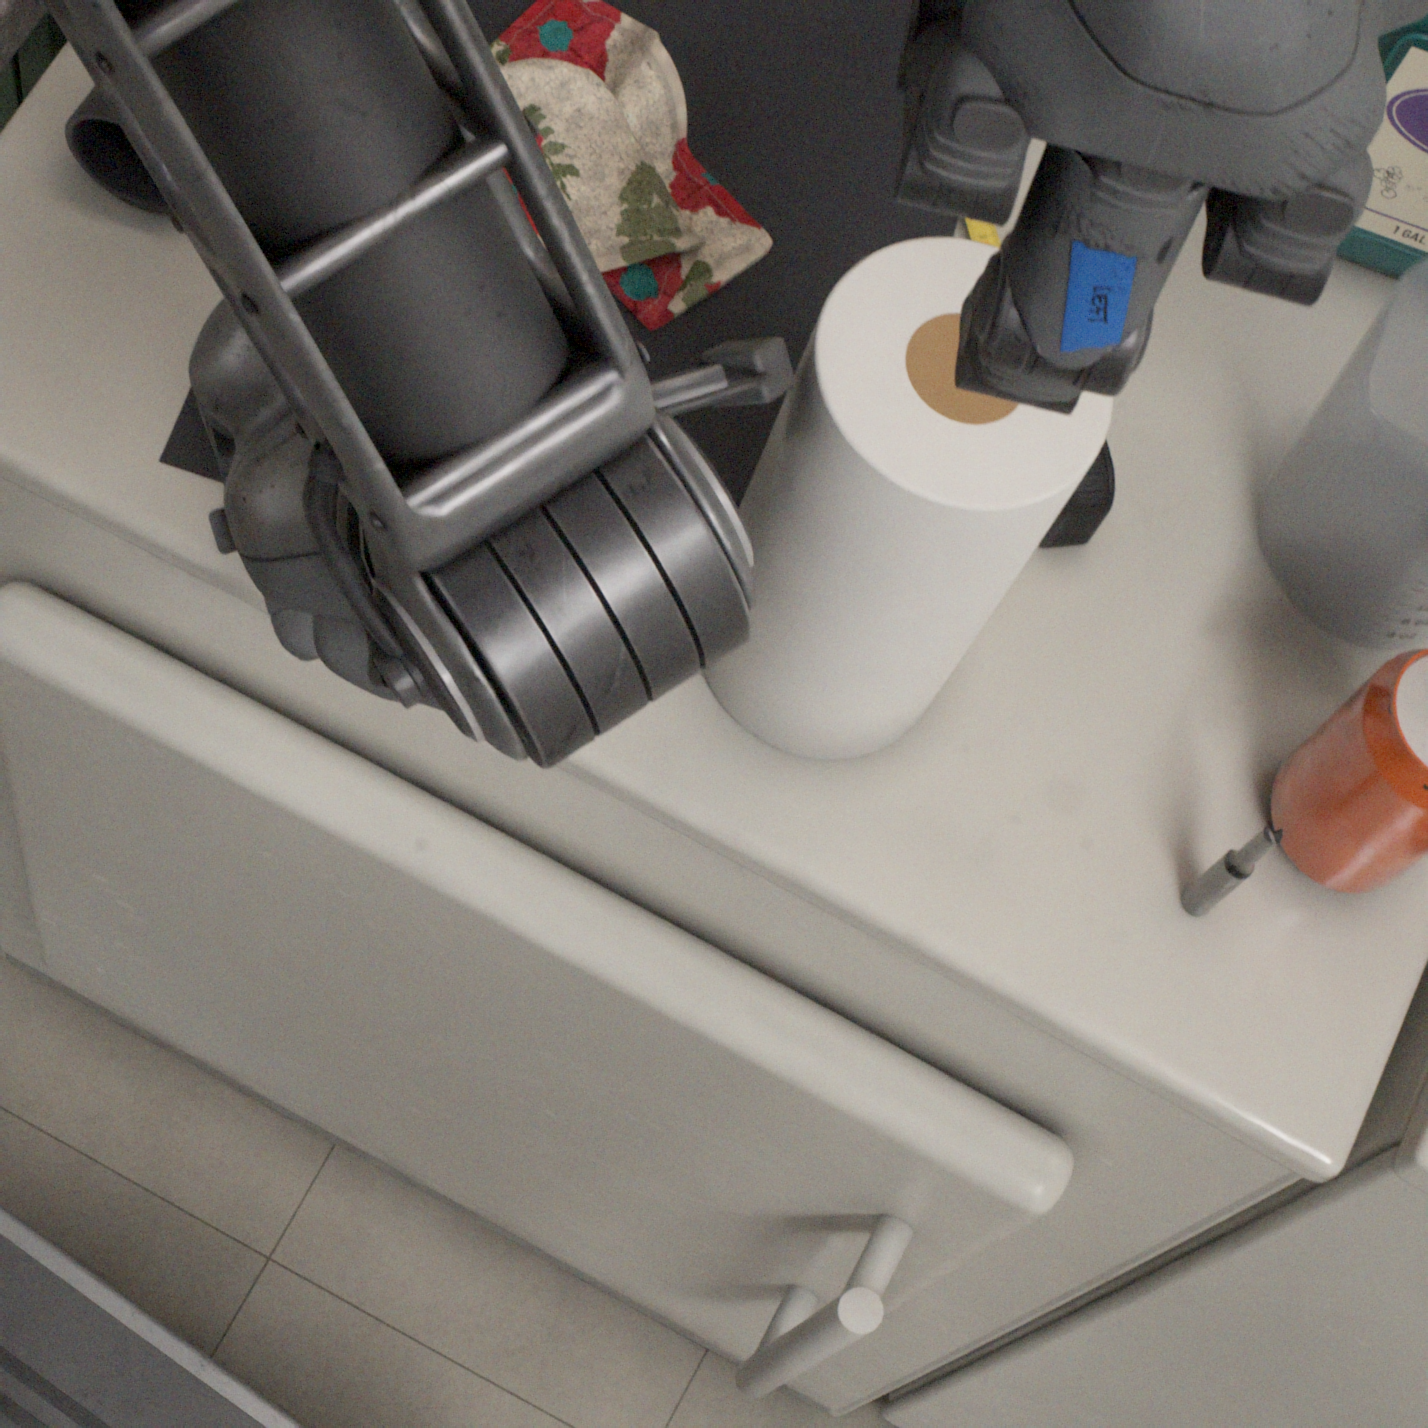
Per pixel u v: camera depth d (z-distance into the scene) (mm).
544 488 610
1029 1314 1360
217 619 1120
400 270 563
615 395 591
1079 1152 1119
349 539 726
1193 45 469
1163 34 470
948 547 823
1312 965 982
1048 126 512
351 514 724
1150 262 557
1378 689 896
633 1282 1579
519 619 618
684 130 1077
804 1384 1766
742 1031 1111
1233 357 1061
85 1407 1572
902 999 1079
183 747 1159
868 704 953
